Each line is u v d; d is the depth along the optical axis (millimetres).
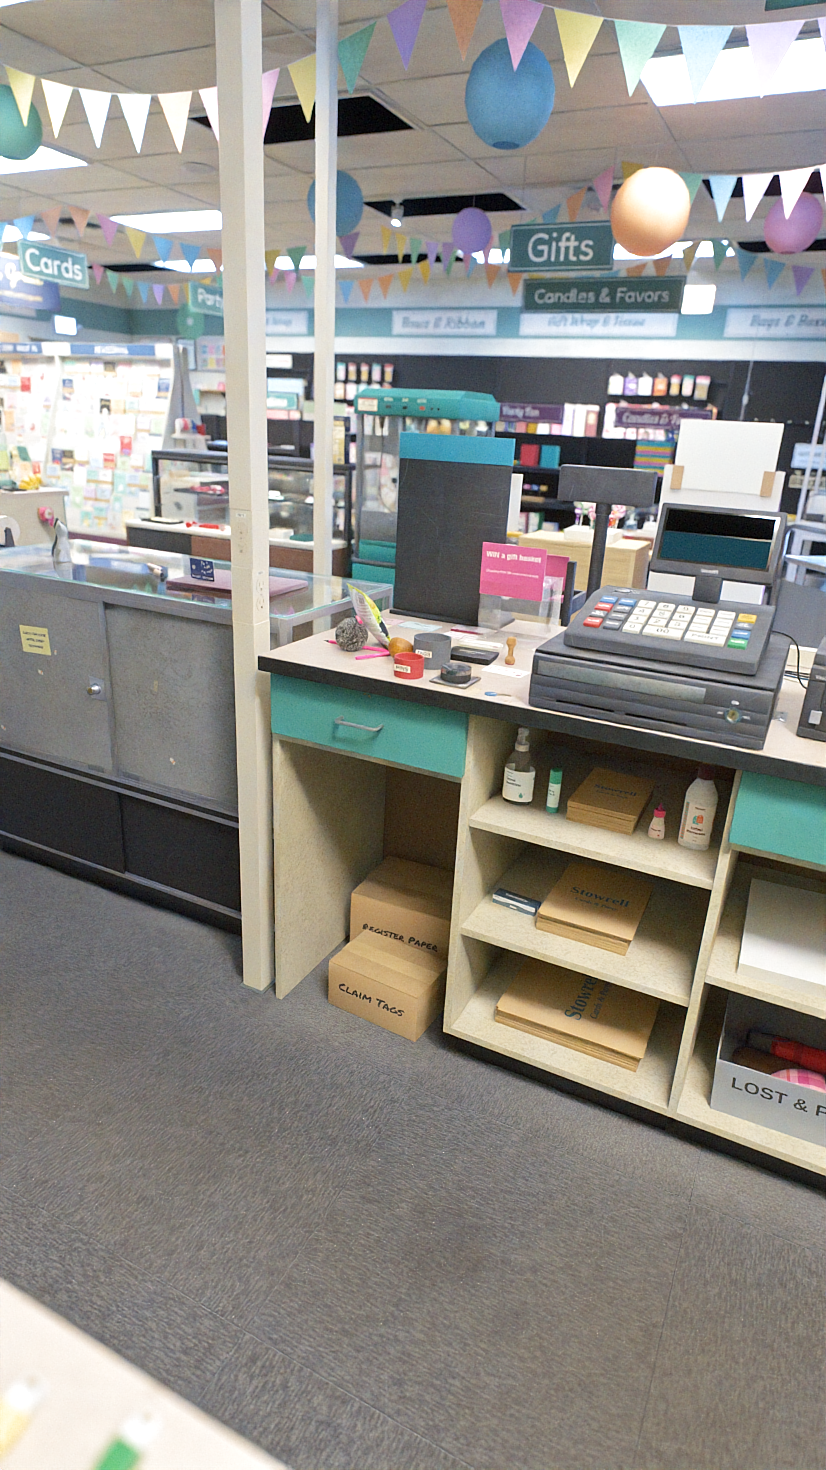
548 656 1478
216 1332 1345
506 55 3005
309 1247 1491
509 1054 1841
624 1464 1202
